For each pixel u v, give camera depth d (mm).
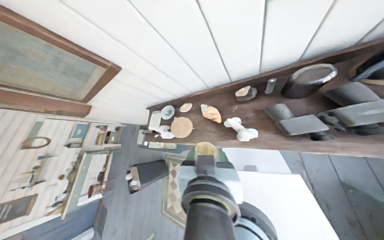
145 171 1253
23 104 452
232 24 174
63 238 2043
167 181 1462
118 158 2631
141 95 482
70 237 2108
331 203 640
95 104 623
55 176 2027
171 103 537
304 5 149
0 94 413
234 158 1023
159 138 553
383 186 560
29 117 1915
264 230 306
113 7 151
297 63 248
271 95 298
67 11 156
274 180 353
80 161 2002
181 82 364
